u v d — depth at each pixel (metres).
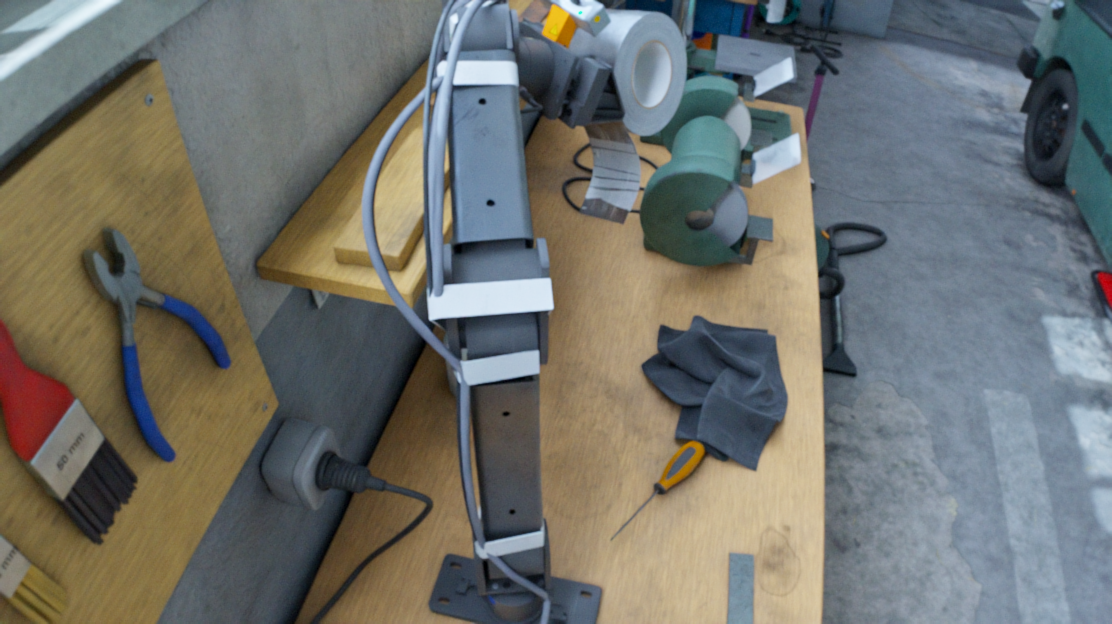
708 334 1.008
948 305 2.458
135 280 0.406
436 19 0.900
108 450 0.400
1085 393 2.137
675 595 0.788
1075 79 2.755
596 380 1.024
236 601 0.642
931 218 2.854
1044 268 2.635
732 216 1.056
